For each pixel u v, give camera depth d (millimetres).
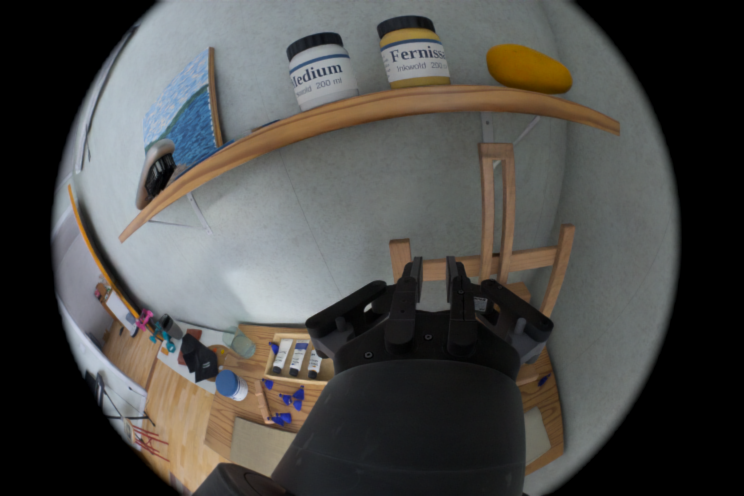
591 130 168
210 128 247
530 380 277
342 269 501
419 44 128
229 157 137
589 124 85
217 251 497
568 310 316
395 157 339
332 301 582
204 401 947
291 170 359
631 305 100
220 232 455
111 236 536
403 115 120
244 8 143
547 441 149
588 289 246
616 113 80
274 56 227
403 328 83
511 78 130
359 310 118
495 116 272
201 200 399
